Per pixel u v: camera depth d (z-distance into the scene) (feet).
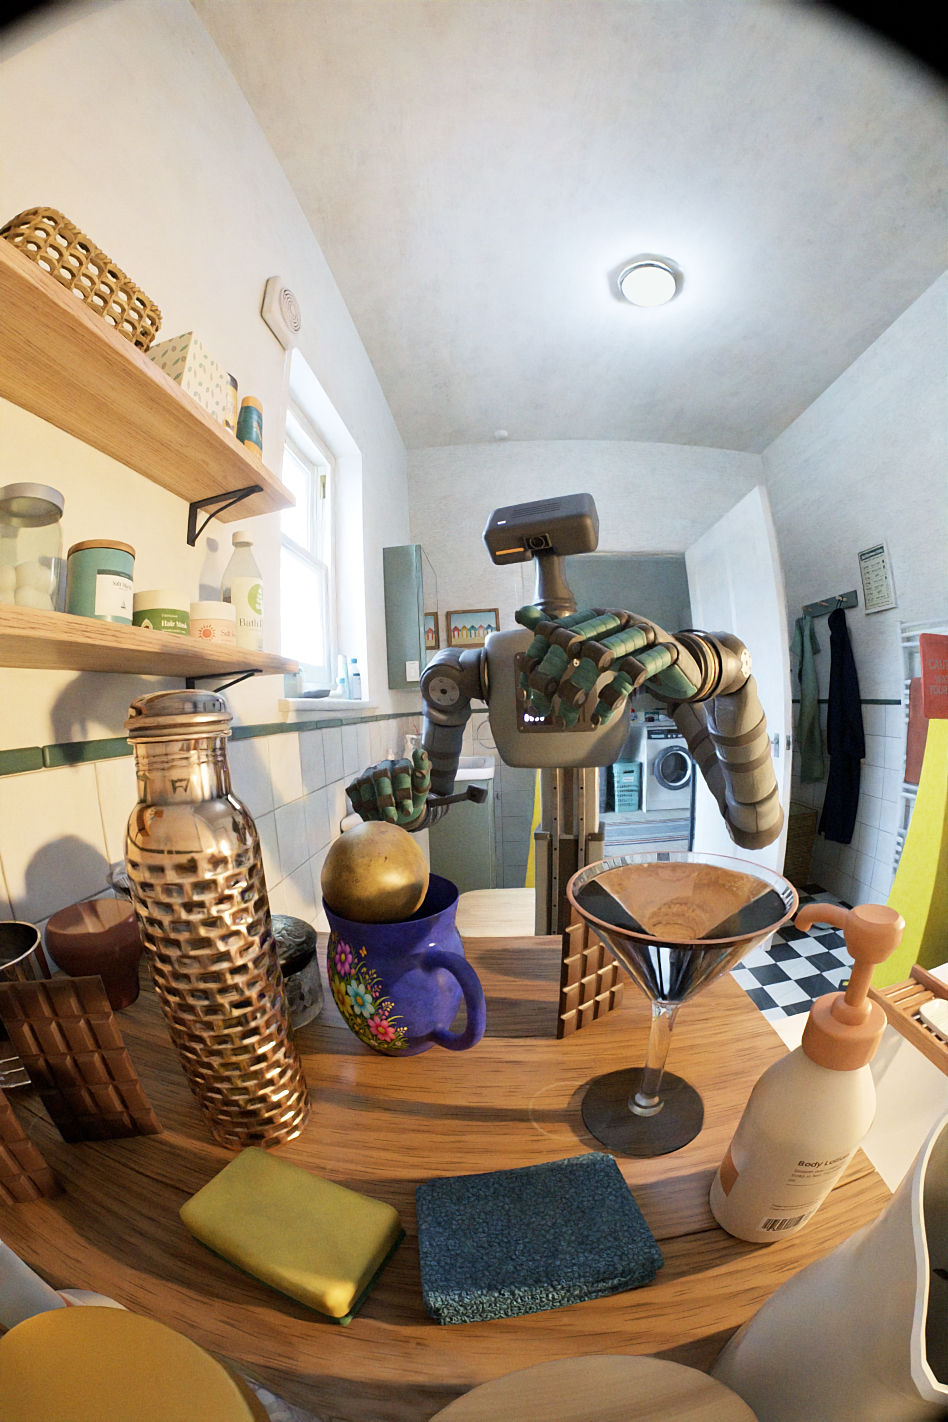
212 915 0.610
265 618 3.023
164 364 1.270
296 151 1.828
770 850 5.442
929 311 1.903
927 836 2.934
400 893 0.890
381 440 6.413
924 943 2.719
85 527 1.399
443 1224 0.441
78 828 1.397
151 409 1.234
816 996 4.043
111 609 1.216
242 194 1.689
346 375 4.572
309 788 3.659
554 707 2.277
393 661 6.571
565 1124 0.707
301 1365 0.222
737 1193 0.381
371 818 1.582
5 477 0.968
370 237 3.190
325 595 5.309
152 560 1.843
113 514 1.545
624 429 7.520
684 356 5.044
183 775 0.620
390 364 5.734
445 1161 0.642
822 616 6.687
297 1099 0.710
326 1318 0.304
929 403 2.770
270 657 2.103
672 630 15.569
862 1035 0.331
